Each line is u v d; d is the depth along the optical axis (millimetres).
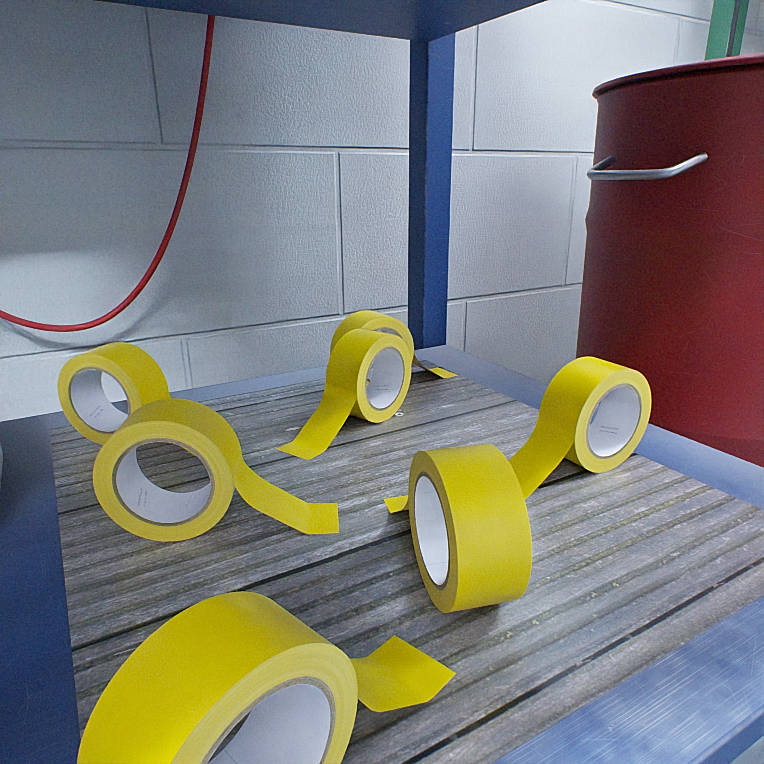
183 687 162
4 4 565
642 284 596
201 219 712
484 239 939
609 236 626
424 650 278
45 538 368
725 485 425
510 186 934
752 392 568
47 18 584
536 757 227
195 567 338
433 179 711
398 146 816
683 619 296
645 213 577
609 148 614
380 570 335
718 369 571
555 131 948
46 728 240
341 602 309
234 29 671
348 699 204
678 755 227
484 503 269
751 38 1124
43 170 618
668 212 558
